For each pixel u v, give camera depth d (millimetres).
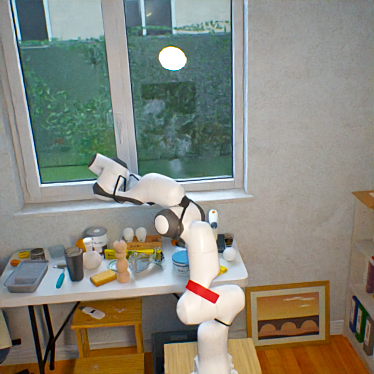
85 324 2436
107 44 2278
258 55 2284
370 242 2629
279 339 2831
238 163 2581
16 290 2147
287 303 2792
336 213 2637
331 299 2850
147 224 2566
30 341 2782
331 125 2445
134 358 2496
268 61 2299
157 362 2767
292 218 2626
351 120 2444
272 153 2475
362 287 2735
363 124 2458
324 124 2440
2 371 2768
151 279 2214
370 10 2250
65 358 2830
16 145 2444
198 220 1765
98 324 2433
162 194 1741
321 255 2730
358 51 2317
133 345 2841
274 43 2270
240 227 2620
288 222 2633
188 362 1914
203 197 2534
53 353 2692
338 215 2643
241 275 2211
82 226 2539
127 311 2523
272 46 2274
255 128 2418
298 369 2676
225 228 2614
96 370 2427
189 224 1698
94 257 2292
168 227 1669
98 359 2501
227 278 2193
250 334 2808
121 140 2408
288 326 2820
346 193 2597
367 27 2278
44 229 2527
